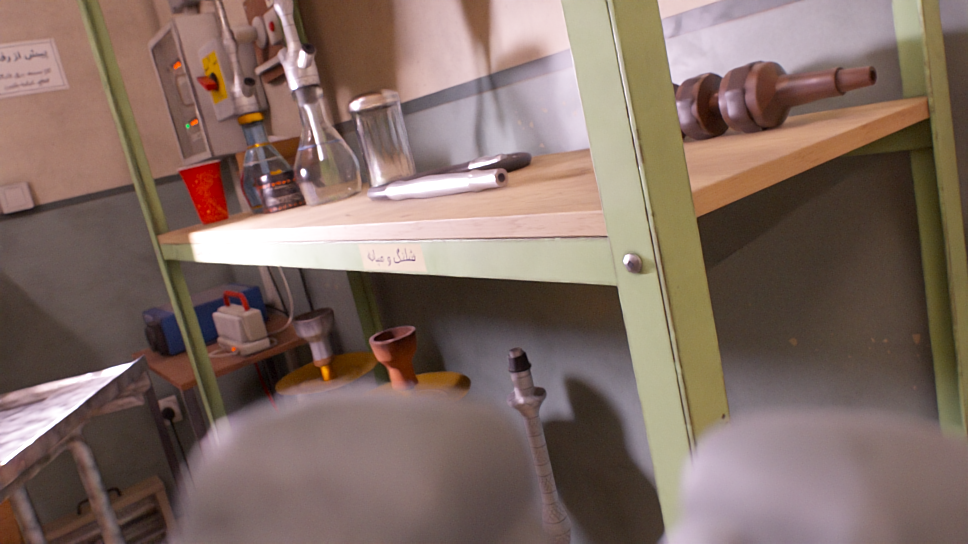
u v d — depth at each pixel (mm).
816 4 698
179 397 2398
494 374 1356
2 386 2096
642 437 1082
